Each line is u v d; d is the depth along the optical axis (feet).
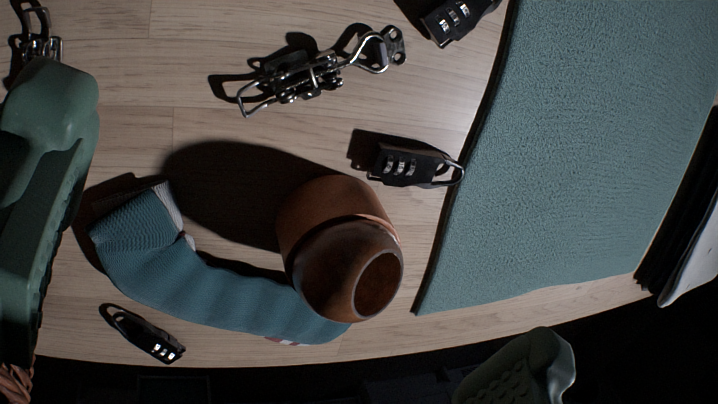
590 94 0.974
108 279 0.919
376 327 1.286
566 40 0.860
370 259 0.757
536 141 1.013
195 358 1.165
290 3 0.693
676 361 6.943
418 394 6.842
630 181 1.249
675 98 1.085
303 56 0.752
